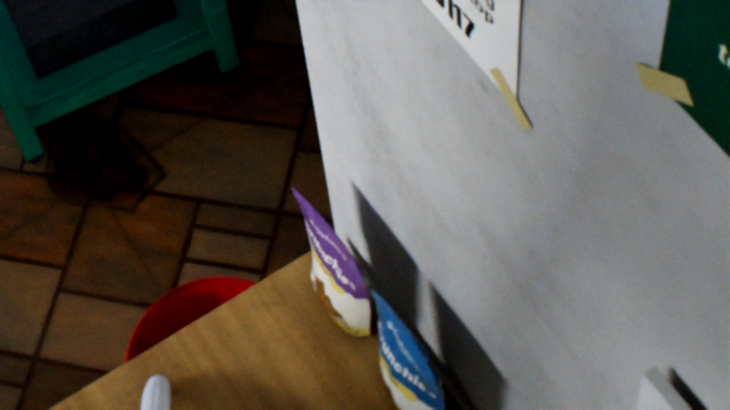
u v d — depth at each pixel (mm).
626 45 923
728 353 1005
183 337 1813
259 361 1776
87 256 2827
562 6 980
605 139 1020
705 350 1038
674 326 1067
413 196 1511
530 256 1278
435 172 1406
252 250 2767
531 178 1185
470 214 1372
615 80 961
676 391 1094
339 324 1780
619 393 1241
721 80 833
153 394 1723
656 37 882
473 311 1518
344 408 1721
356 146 1614
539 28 1030
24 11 2877
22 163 2979
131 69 2889
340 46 1484
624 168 1015
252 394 1753
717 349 1018
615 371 1225
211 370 1781
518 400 1527
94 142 2974
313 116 2911
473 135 1260
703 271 979
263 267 2742
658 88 908
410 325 1790
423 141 1392
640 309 1111
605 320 1189
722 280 959
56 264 2830
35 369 2711
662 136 939
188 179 2883
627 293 1119
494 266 1383
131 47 2905
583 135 1051
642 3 878
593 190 1083
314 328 1787
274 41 3033
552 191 1158
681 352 1079
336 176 1759
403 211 1572
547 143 1119
